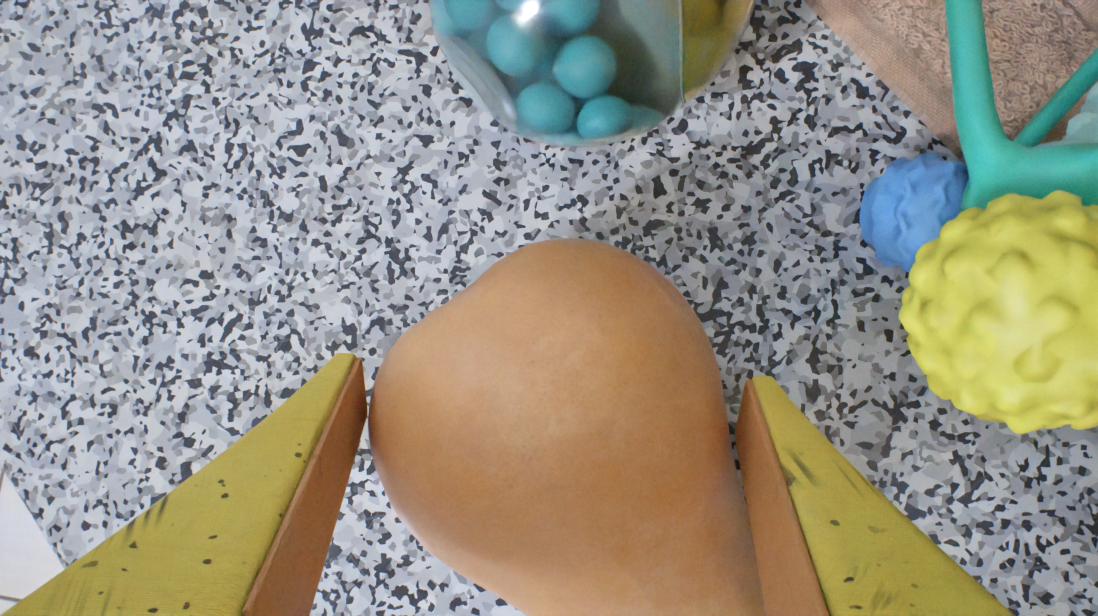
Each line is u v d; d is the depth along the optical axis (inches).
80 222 8.45
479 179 8.06
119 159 8.48
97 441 8.19
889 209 6.82
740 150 7.82
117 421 8.19
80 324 8.34
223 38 8.49
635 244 7.83
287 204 8.24
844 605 4.16
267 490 4.73
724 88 7.90
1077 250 3.05
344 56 8.33
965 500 7.30
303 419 5.34
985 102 3.87
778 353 7.59
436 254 8.02
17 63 8.71
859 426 7.45
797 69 7.84
